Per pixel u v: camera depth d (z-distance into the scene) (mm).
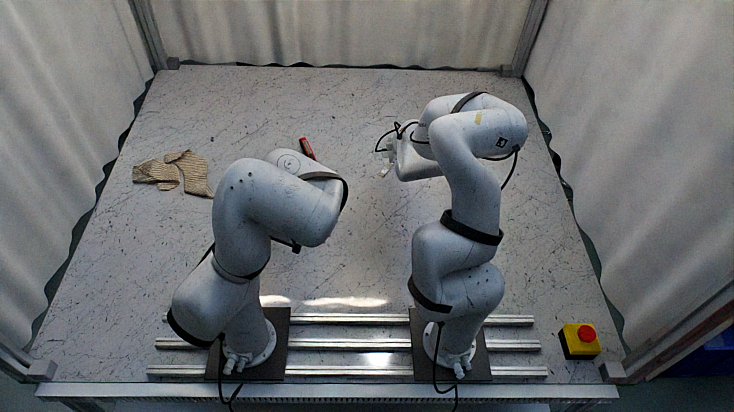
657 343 979
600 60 1315
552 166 1549
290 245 724
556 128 1599
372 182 1479
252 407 1507
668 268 1032
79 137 1320
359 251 1310
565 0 1543
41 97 1171
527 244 1343
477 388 1081
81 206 1344
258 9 1695
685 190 956
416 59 1880
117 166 1490
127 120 1600
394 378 1087
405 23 1740
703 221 924
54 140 1195
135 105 2365
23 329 1095
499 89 1811
